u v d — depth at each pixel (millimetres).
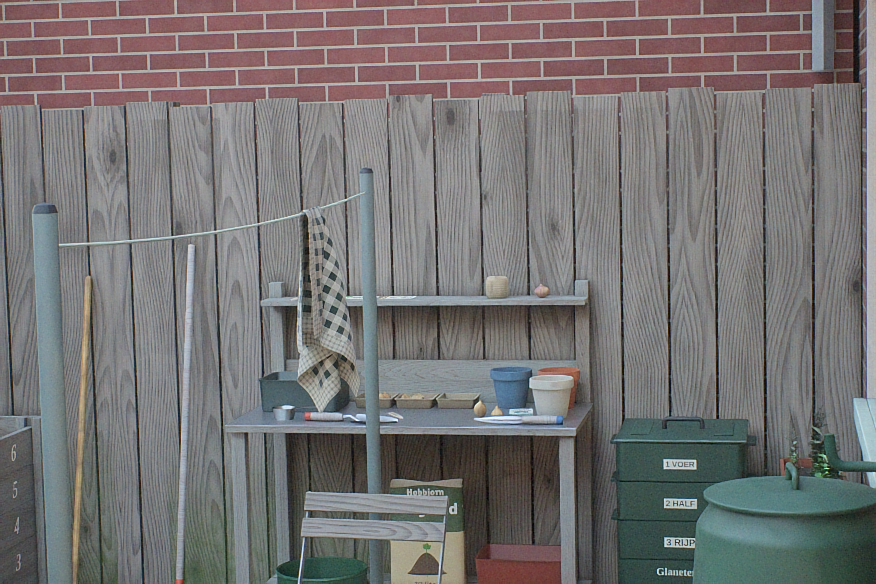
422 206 6012
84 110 6207
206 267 6177
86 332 6215
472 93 6185
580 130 5886
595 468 5985
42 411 2668
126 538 6329
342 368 4279
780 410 5850
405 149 6004
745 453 5462
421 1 6188
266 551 6234
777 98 5756
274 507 6213
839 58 5940
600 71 6094
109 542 6343
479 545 6086
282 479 6144
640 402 5935
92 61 6436
